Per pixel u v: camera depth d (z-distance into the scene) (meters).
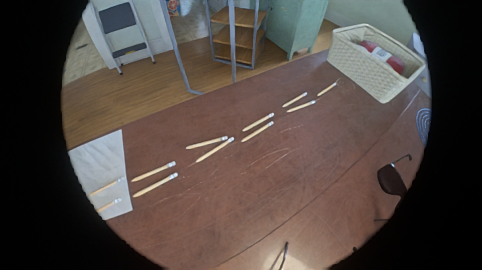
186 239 0.253
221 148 0.372
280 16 1.763
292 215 0.284
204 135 0.394
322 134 0.403
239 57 1.834
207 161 0.351
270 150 0.372
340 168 0.344
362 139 0.393
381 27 2.145
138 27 1.673
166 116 0.428
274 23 1.896
